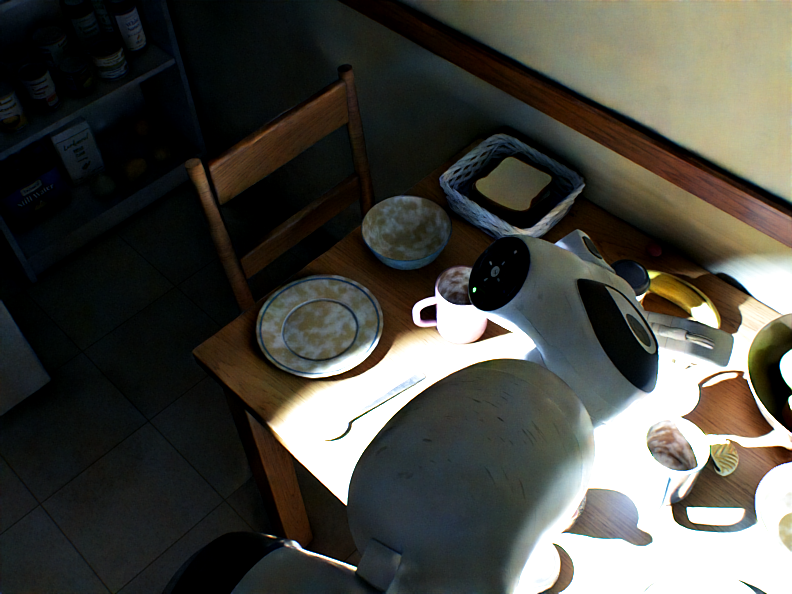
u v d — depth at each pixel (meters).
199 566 0.395
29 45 2.257
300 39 1.832
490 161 1.497
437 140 1.684
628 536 1.075
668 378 1.161
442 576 0.378
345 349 1.267
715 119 1.173
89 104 2.170
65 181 2.483
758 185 1.186
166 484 1.950
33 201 2.320
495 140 1.477
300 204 2.336
